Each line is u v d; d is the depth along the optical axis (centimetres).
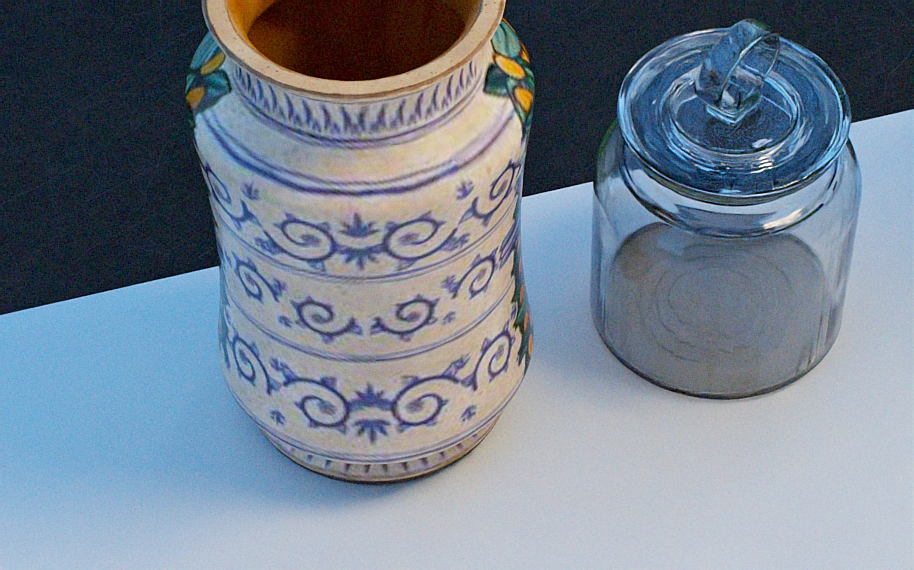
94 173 248.5
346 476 111.6
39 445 114.2
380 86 94.4
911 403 114.6
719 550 109.8
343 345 104.0
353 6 106.9
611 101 253.3
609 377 116.0
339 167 97.2
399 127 96.9
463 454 112.5
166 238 242.9
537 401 115.2
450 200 98.0
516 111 100.0
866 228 121.4
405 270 100.5
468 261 102.2
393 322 103.0
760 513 111.0
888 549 109.6
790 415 114.4
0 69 258.0
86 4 263.8
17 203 246.2
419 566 109.6
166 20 262.0
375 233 98.1
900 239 120.9
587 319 118.2
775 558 109.5
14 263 241.3
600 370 116.2
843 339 117.1
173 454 113.7
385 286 101.1
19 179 248.2
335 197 97.2
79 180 247.9
